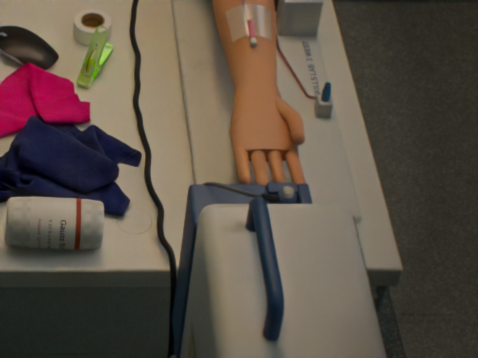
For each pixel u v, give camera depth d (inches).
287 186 51.59
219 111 73.36
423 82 132.12
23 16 79.48
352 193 69.39
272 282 44.80
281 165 66.94
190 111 73.29
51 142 70.43
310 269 47.45
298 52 77.02
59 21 79.26
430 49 135.65
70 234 65.50
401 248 116.89
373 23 138.23
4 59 76.75
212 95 74.25
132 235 67.74
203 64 76.03
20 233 65.48
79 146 69.98
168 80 75.96
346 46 135.55
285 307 46.22
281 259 47.73
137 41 78.23
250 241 48.27
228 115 73.17
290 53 76.94
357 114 74.51
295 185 52.54
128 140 72.49
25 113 73.53
